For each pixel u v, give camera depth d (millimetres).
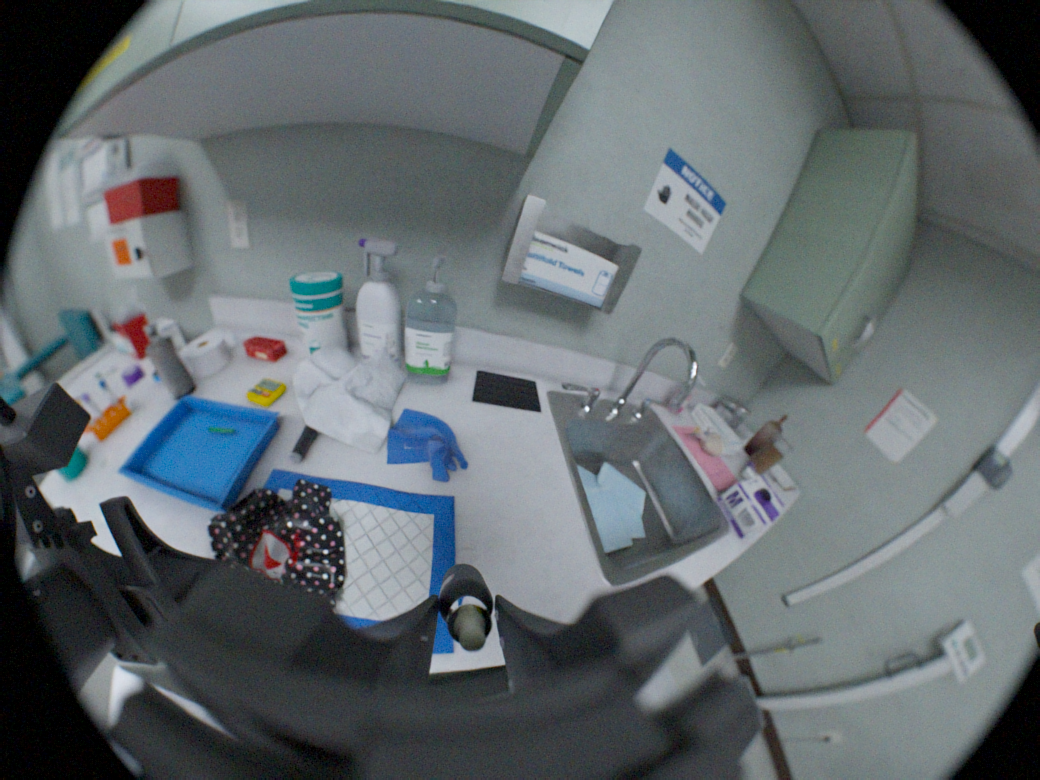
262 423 214
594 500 542
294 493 161
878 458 384
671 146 305
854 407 520
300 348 371
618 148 312
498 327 550
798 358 772
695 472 533
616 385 725
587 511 349
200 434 133
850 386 544
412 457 315
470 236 397
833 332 347
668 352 710
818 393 699
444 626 160
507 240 419
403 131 225
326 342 328
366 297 318
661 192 380
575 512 343
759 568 772
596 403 634
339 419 275
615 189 373
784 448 567
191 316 216
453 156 283
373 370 340
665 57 159
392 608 154
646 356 526
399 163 264
